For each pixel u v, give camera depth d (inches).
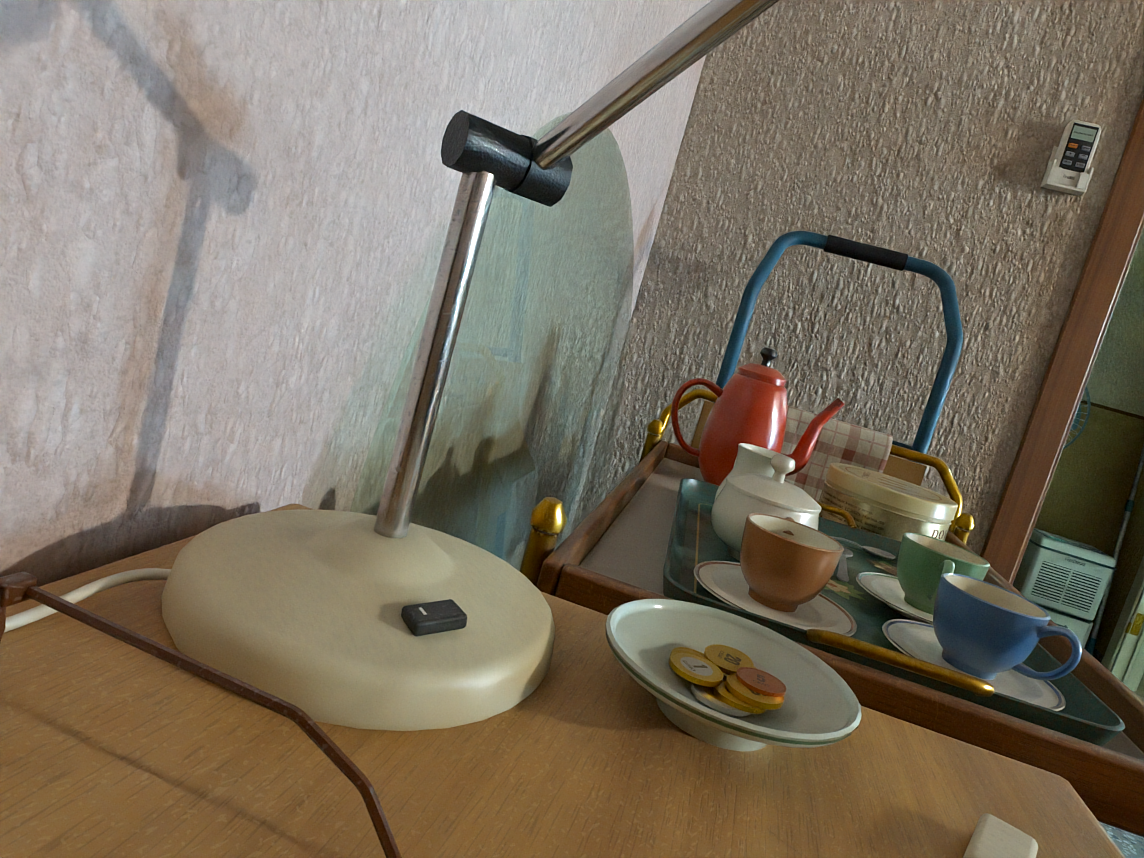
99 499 12.64
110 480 12.75
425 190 20.61
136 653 9.88
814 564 19.26
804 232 52.81
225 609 9.99
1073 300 53.53
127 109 10.93
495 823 8.63
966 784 12.59
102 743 8.13
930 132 55.14
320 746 7.42
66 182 10.35
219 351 14.47
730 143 58.27
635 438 61.63
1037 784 13.29
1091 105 52.72
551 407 43.06
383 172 18.26
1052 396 54.20
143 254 12.01
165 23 11.11
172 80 11.54
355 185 17.26
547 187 11.88
